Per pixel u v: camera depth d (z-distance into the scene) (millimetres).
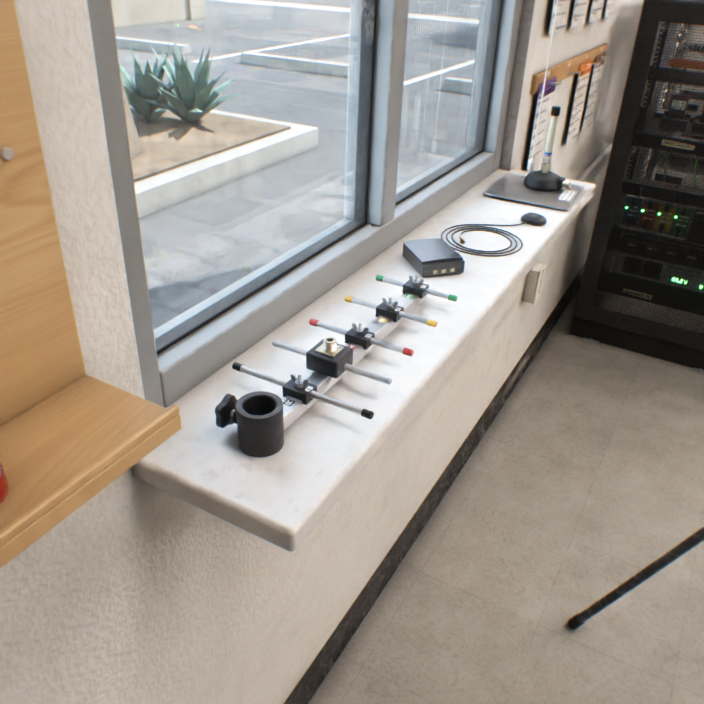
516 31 1457
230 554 941
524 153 1695
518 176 1559
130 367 657
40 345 540
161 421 530
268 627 1128
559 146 2018
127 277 654
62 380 570
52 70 492
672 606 1642
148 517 750
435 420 1667
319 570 1261
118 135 595
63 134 516
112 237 589
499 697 1428
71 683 711
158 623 828
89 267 576
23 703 654
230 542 931
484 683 1455
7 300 501
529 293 2135
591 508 1925
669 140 2278
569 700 1426
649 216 2418
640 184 2388
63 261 537
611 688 1452
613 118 2745
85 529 664
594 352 2671
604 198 2461
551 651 1527
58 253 530
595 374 2534
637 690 1449
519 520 1876
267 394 712
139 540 747
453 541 1803
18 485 471
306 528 639
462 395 1833
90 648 724
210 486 662
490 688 1445
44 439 515
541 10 1488
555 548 1792
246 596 1022
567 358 2625
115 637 758
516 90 1531
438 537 1813
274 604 1123
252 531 644
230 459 697
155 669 852
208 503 661
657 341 2619
